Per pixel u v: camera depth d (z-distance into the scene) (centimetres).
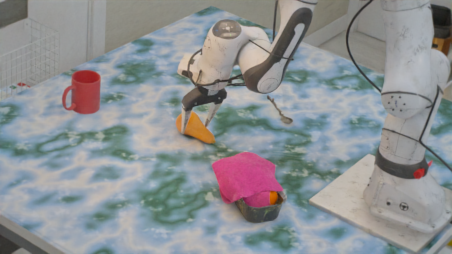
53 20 325.0
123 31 358.3
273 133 274.9
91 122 270.6
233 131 273.8
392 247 234.8
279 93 295.3
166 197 243.5
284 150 267.7
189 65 249.1
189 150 263.1
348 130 280.3
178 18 384.6
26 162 250.8
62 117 271.4
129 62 303.1
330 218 242.5
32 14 315.6
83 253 221.7
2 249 334.8
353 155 268.9
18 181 243.3
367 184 254.7
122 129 269.0
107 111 276.5
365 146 273.6
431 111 230.6
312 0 233.1
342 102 294.2
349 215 242.0
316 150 269.3
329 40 503.5
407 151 236.2
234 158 245.9
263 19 440.9
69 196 240.0
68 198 239.2
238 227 235.7
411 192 238.8
